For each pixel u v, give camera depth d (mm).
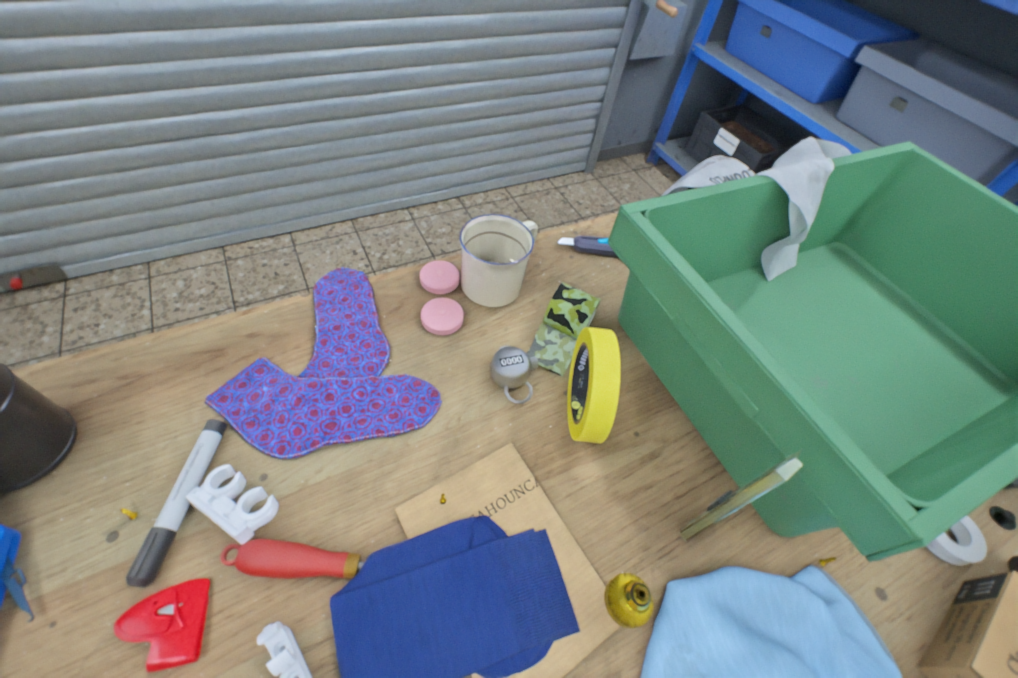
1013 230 556
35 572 353
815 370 563
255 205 1718
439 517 408
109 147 1378
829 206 636
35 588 347
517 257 590
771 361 362
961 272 607
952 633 385
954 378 582
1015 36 1598
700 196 494
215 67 1350
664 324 485
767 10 1801
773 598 388
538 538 404
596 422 404
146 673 325
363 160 1787
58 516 378
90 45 1193
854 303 648
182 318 1564
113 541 372
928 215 625
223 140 1506
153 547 357
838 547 437
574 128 2158
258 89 1444
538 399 499
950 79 1667
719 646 355
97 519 380
